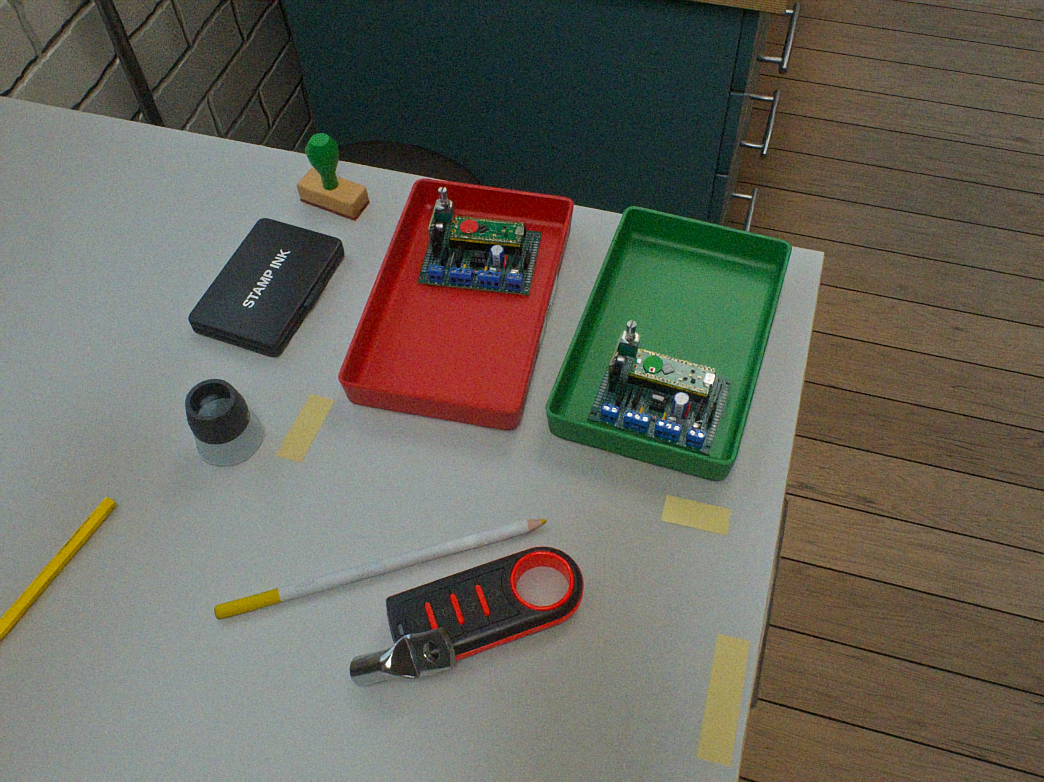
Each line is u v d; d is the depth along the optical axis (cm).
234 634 57.1
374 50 131.9
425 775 52.4
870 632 148.7
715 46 116.7
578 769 52.3
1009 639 147.5
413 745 53.3
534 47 124.2
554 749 52.9
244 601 57.3
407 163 127.4
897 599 151.5
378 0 125.2
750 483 61.6
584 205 143.9
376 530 60.5
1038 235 192.2
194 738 53.8
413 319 69.2
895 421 169.4
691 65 119.7
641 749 52.8
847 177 202.6
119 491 62.6
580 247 73.1
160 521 61.3
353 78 137.0
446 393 65.6
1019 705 142.0
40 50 99.3
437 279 70.6
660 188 137.1
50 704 55.1
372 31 129.5
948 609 150.4
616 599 57.6
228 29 131.5
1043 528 157.4
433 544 59.9
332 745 53.4
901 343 178.6
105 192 77.8
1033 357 176.1
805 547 156.8
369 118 142.2
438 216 71.2
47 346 69.3
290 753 53.2
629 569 58.6
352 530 60.6
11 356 68.9
